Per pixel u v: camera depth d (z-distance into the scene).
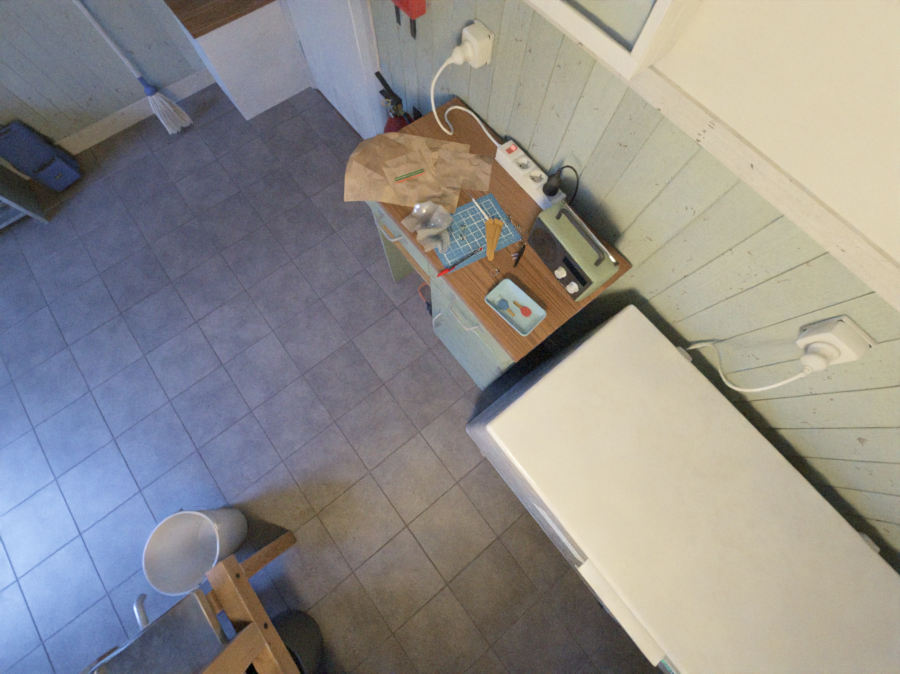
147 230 1.905
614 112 0.718
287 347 1.730
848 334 0.588
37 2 1.537
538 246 0.886
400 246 1.318
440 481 1.566
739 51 0.505
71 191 1.971
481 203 0.970
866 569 0.738
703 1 0.503
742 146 0.566
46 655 1.359
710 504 0.772
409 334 1.758
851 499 0.825
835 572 0.736
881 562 0.742
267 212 1.947
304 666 1.158
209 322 1.761
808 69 0.460
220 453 1.586
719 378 0.937
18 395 1.645
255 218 1.935
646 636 0.716
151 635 0.975
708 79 0.556
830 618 0.712
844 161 0.486
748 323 0.766
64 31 1.655
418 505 1.537
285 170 2.029
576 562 1.117
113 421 1.618
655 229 0.813
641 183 0.769
